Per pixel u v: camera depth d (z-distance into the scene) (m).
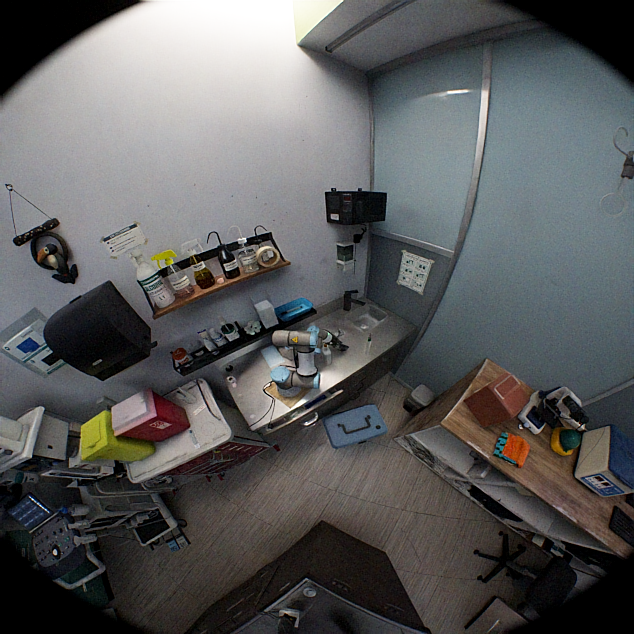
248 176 0.546
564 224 0.299
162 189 0.393
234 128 0.363
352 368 1.034
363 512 0.824
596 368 0.325
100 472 0.325
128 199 0.337
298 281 1.081
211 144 0.372
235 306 0.925
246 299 0.942
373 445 1.328
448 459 0.755
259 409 0.848
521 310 0.616
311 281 1.141
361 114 0.508
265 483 1.054
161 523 0.473
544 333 0.542
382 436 1.389
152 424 0.517
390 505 0.848
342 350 1.077
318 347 0.908
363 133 0.606
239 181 0.542
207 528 0.613
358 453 1.280
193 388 0.897
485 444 0.497
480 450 0.483
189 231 0.564
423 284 1.058
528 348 0.638
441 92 0.248
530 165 0.268
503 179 0.385
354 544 0.536
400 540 0.566
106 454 0.328
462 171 0.488
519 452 0.384
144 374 0.754
